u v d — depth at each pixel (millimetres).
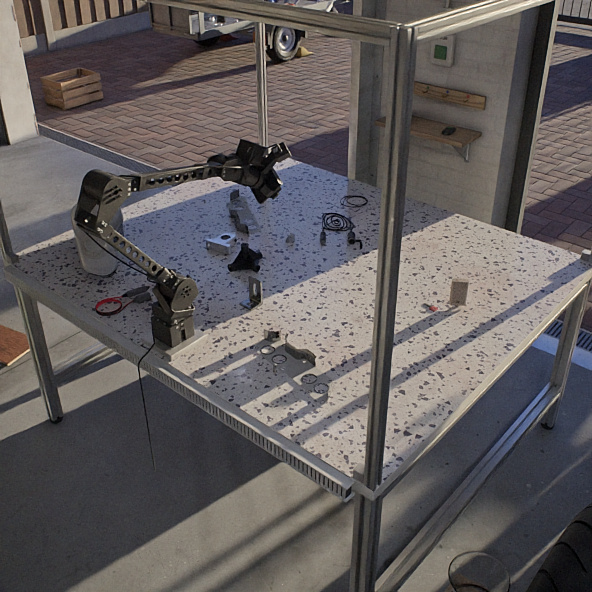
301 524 2362
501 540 2299
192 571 2210
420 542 2044
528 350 3158
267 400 1789
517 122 2773
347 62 7291
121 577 2192
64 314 2174
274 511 2409
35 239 4075
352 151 3097
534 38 2630
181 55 7587
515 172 2911
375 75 2972
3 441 2696
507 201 2977
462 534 2321
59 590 2152
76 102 6083
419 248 2447
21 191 4642
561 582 816
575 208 4372
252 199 2790
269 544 2295
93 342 3230
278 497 2460
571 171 4863
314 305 2152
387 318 1296
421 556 2005
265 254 2419
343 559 2244
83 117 5892
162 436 2717
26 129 5427
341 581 2177
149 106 6116
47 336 3271
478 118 2749
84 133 5561
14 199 4538
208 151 5210
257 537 2318
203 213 2688
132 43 8076
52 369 2665
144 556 2257
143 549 2280
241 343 1992
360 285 2247
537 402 2534
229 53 7638
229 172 1894
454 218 2640
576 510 2398
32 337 2546
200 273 2315
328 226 2590
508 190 2943
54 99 6071
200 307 2147
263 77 3036
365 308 2136
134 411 2837
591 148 5230
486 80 2661
